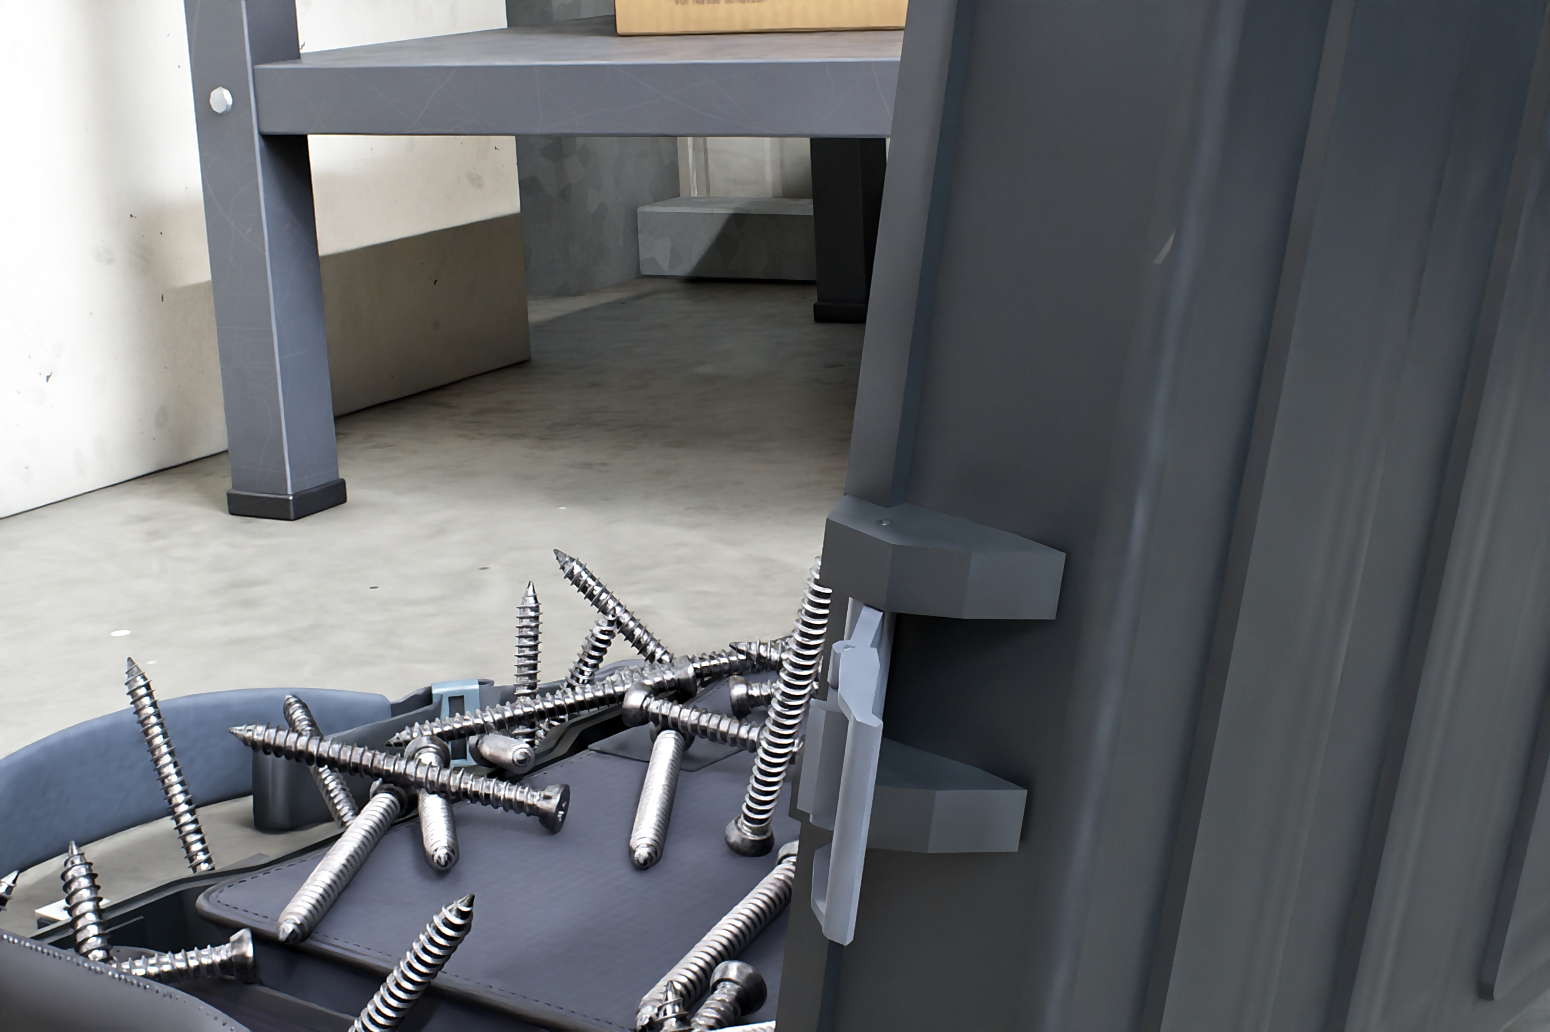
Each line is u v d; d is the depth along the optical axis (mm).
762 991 499
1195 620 329
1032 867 327
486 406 1427
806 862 340
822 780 299
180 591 1074
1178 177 295
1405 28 318
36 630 1026
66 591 1083
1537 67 357
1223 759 342
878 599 312
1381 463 353
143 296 1285
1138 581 314
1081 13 295
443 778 609
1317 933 395
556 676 931
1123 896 337
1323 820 383
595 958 536
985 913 332
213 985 562
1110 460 308
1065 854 325
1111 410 306
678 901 563
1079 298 304
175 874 760
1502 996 468
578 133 1064
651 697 646
